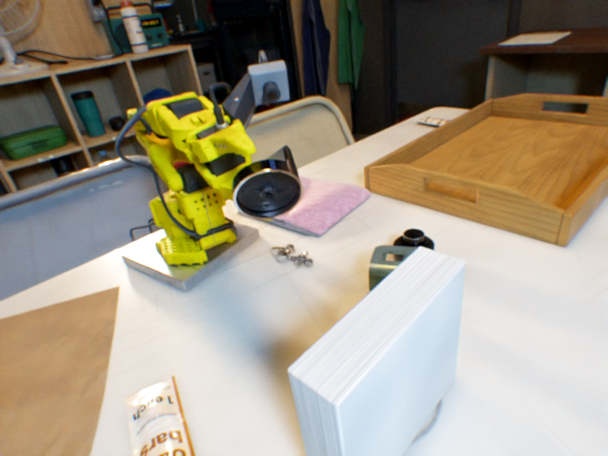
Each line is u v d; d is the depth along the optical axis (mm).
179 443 313
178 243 540
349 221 601
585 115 789
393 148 848
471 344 372
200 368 389
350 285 469
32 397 384
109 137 1622
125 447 327
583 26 1939
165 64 1952
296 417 330
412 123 981
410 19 2647
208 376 379
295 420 328
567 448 284
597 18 1889
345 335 235
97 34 1749
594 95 1965
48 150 1543
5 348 450
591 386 322
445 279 267
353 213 621
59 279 564
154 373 391
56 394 383
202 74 4287
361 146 885
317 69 2373
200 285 508
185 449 310
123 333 448
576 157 672
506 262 470
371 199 655
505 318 395
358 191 661
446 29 2496
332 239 563
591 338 362
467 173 673
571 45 1583
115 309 486
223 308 463
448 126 802
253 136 1081
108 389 381
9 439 343
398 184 625
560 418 303
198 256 514
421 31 2624
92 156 1871
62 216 822
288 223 599
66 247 818
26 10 1572
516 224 511
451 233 537
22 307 517
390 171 625
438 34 2547
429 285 264
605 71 1895
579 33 1801
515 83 2089
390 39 2778
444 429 306
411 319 239
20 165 1451
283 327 423
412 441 301
